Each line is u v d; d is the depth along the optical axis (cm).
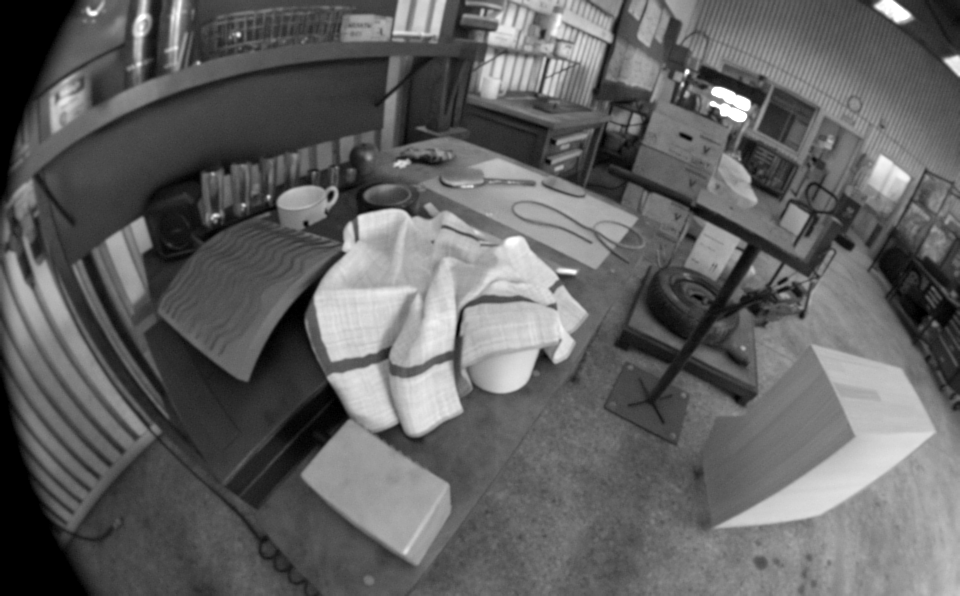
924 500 107.8
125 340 39.0
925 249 316.6
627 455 117.5
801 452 68.9
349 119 69.5
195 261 21.8
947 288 278.7
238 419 17.7
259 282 22.4
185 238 31.5
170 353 17.7
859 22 357.4
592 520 95.2
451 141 94.5
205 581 34.4
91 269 25.2
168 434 42.3
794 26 435.7
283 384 21.6
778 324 219.0
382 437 27.5
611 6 205.6
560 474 106.1
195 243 30.7
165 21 12.9
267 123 49.7
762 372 173.1
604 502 101.1
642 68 343.9
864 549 87.7
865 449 60.1
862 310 299.7
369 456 19.4
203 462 54.4
